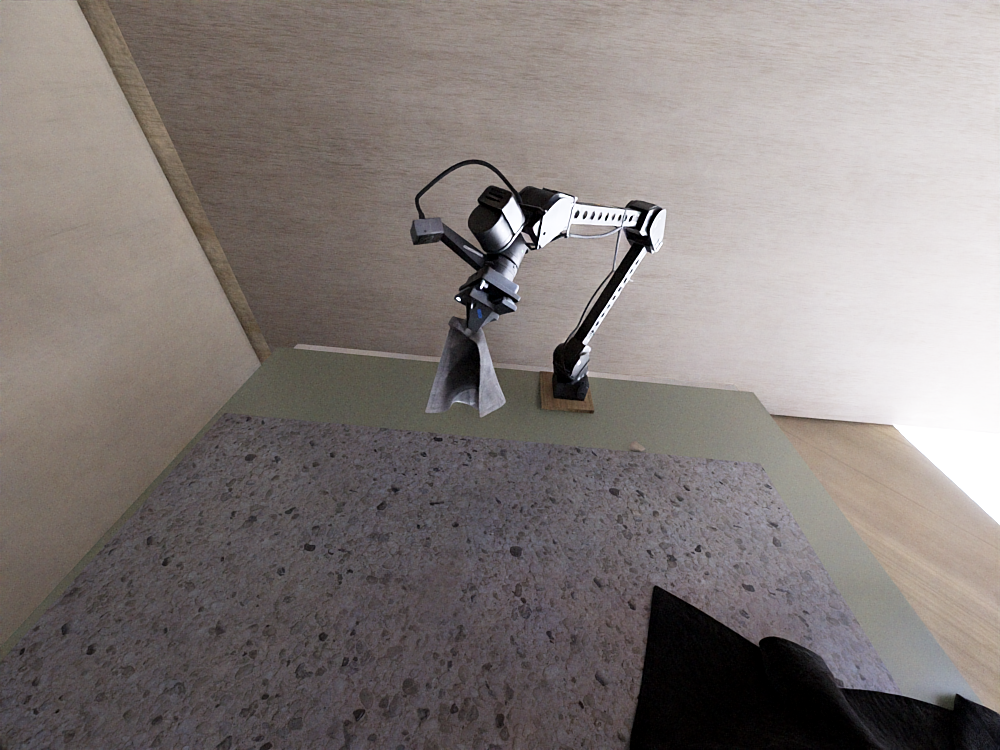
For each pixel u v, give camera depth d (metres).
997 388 1.900
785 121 1.168
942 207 1.317
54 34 1.011
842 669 0.592
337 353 1.144
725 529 0.772
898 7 0.980
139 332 1.336
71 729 0.473
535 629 0.604
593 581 0.670
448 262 1.568
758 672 0.576
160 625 0.567
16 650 0.529
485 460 0.865
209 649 0.549
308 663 0.546
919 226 1.366
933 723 0.544
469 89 1.154
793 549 0.749
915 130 1.165
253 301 1.761
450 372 0.554
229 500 0.737
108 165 1.181
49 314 1.060
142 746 0.467
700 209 1.367
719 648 0.599
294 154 1.308
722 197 1.334
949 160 1.216
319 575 0.642
